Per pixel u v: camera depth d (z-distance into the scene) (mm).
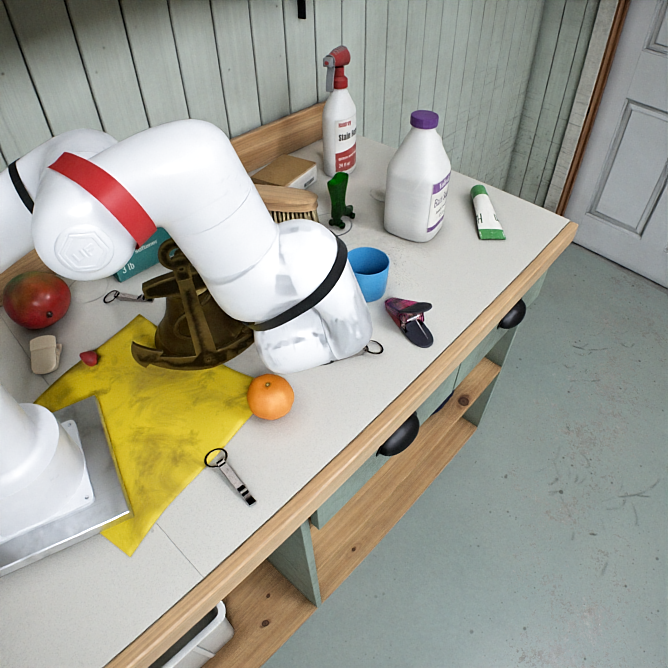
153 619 450
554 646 1147
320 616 1232
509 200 971
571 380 1761
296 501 541
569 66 1771
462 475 1514
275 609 1152
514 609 1223
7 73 612
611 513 1396
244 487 543
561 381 1759
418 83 1372
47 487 476
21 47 608
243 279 392
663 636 1133
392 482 1064
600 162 2010
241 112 975
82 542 504
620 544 1326
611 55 1679
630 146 1872
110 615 451
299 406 631
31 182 385
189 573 484
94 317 753
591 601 1219
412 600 1256
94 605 457
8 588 464
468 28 1406
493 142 1976
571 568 1289
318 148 1138
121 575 480
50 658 418
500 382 1764
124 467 569
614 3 1498
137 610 456
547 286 2128
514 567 1304
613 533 1351
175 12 749
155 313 756
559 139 1993
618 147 1917
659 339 1894
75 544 502
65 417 598
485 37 1504
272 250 395
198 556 497
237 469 570
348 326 457
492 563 1316
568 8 1633
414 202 807
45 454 477
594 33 1612
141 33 728
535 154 2119
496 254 844
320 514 686
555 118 1948
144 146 308
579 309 2024
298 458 579
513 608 1225
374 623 1217
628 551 1308
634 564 1280
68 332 731
